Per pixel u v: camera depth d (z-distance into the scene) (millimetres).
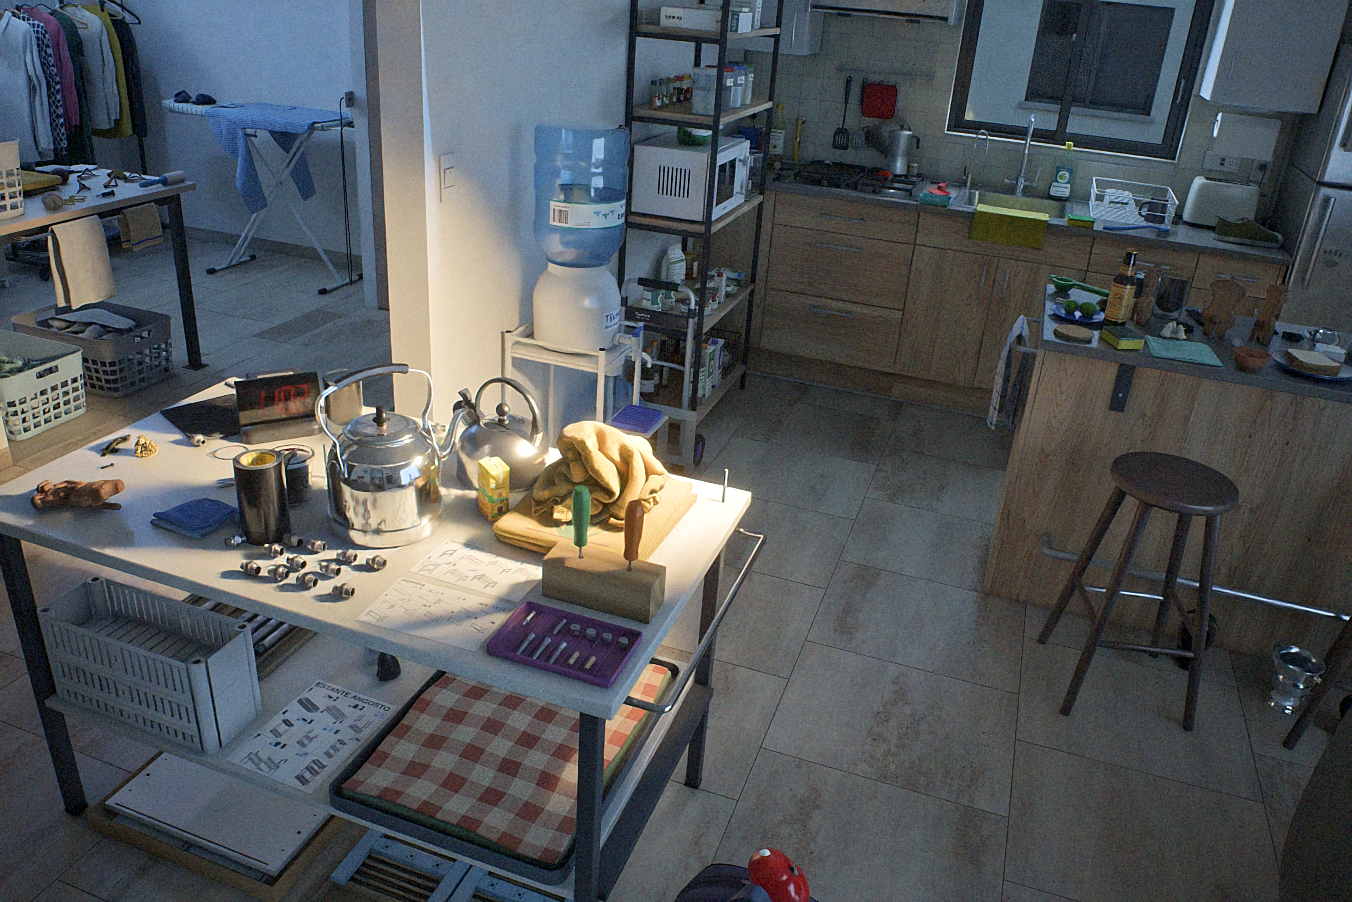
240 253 5795
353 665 2169
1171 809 2386
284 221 6015
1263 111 4147
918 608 3102
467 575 1722
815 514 3602
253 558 1721
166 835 2080
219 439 2118
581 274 2924
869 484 3846
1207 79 4048
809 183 4378
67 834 2086
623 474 1852
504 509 1899
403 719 1970
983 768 2478
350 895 2008
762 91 4802
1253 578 2898
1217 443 2790
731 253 4563
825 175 4333
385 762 1861
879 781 2416
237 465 1705
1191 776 2494
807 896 1547
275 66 5632
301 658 2176
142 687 1884
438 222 2565
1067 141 4512
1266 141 4014
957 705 2692
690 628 2927
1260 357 2557
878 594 3158
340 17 5385
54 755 2066
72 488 1816
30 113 5133
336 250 5971
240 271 5738
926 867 2183
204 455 2048
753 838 2227
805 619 3008
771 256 4506
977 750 2536
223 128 5230
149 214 3864
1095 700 2748
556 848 1708
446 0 2393
